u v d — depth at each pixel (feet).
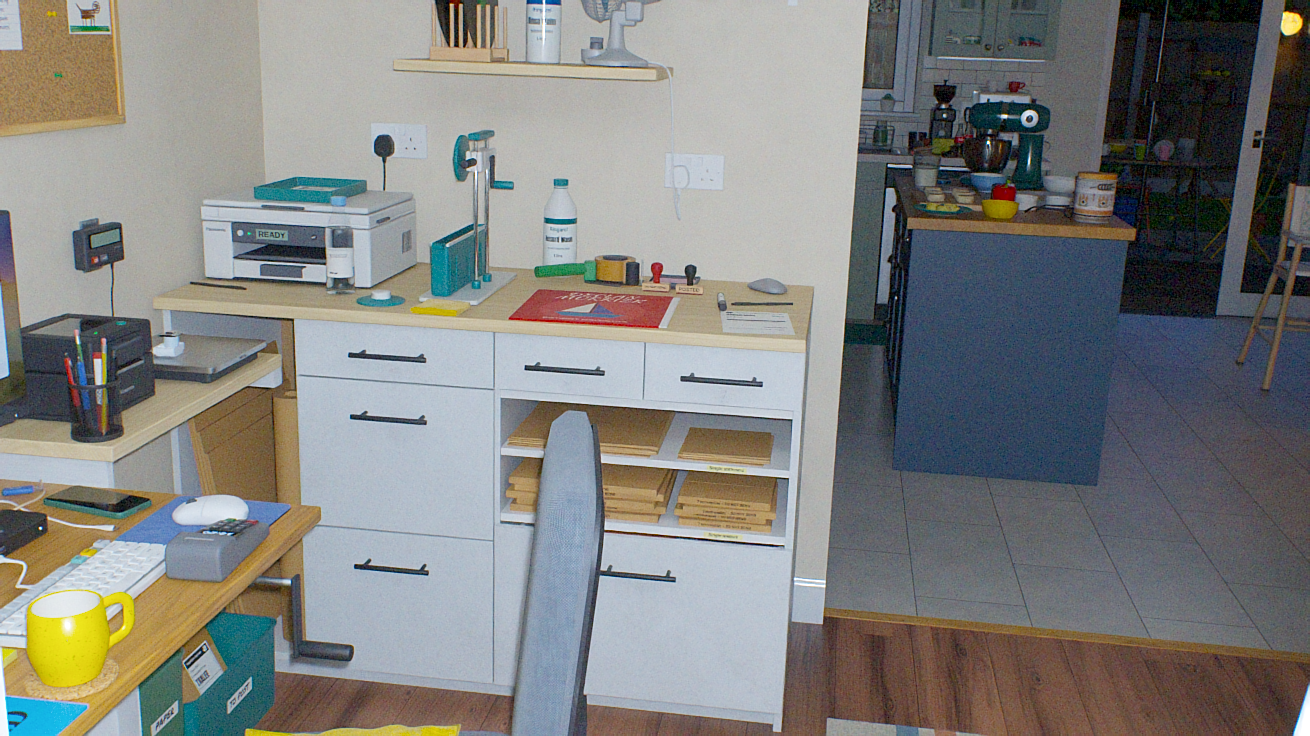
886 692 9.908
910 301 14.540
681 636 9.140
